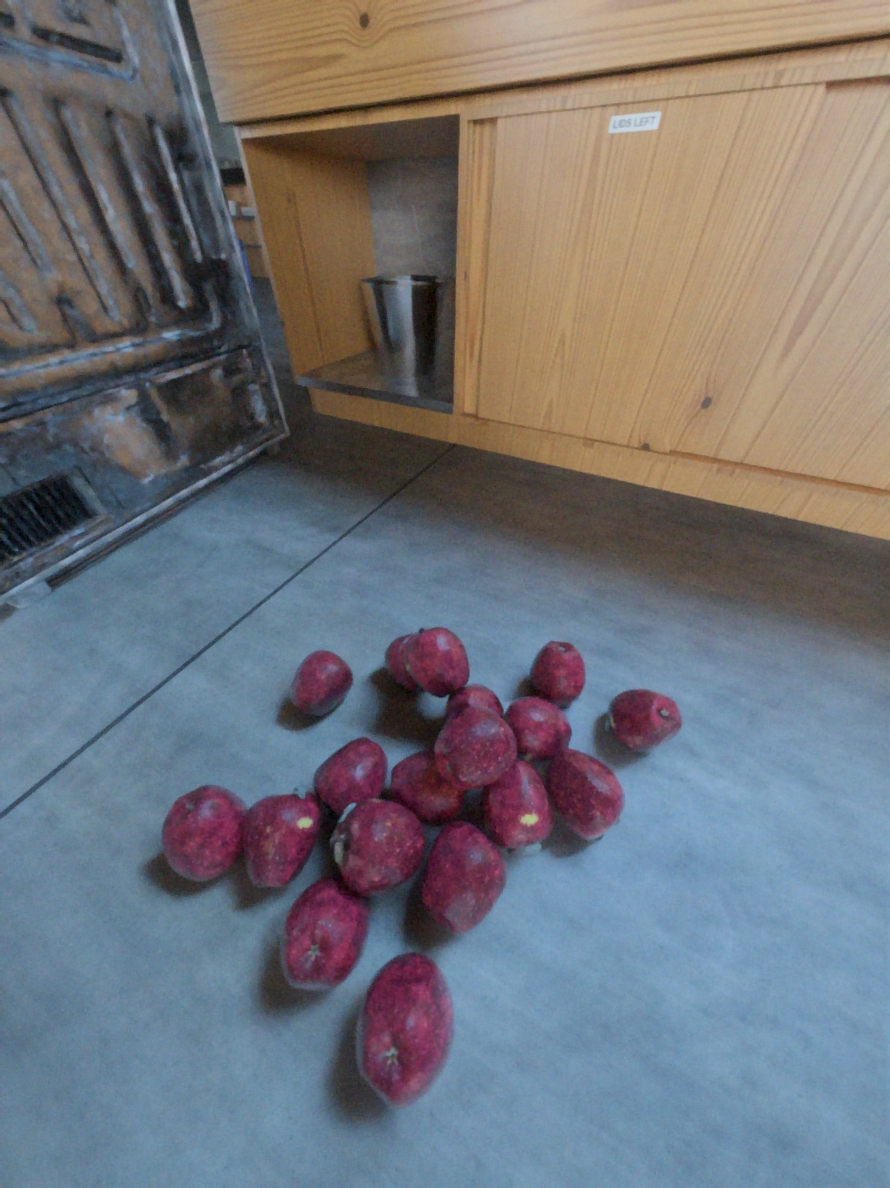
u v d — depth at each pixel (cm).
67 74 53.5
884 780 45.0
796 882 38.0
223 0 71.5
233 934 35.3
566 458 101.1
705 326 67.0
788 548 77.2
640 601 66.4
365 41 65.7
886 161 50.8
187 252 73.4
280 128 82.7
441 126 76.9
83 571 72.4
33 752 47.5
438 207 116.5
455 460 106.3
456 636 45.0
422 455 108.6
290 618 63.6
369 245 130.2
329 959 28.8
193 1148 27.1
